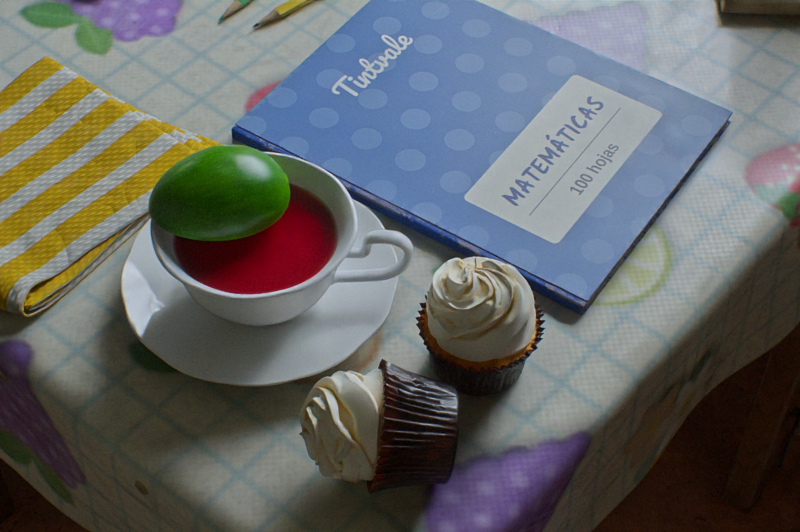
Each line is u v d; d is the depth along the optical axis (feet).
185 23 3.090
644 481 5.241
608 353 2.535
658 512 5.158
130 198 2.723
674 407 2.759
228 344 2.501
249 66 3.005
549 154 2.808
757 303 2.866
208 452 2.390
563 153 2.810
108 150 2.809
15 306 2.538
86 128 2.845
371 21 3.056
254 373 2.438
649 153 2.813
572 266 2.623
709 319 2.655
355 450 2.225
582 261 2.631
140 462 2.380
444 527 2.305
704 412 5.443
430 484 2.310
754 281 2.775
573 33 3.088
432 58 2.983
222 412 2.442
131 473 2.395
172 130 2.853
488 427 2.431
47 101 2.893
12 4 3.122
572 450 2.417
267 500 2.333
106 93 2.929
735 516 5.152
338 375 2.285
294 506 2.326
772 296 2.910
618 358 2.528
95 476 2.527
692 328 2.602
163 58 3.017
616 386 2.489
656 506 5.174
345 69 2.957
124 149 2.809
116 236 2.670
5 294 2.551
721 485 5.235
